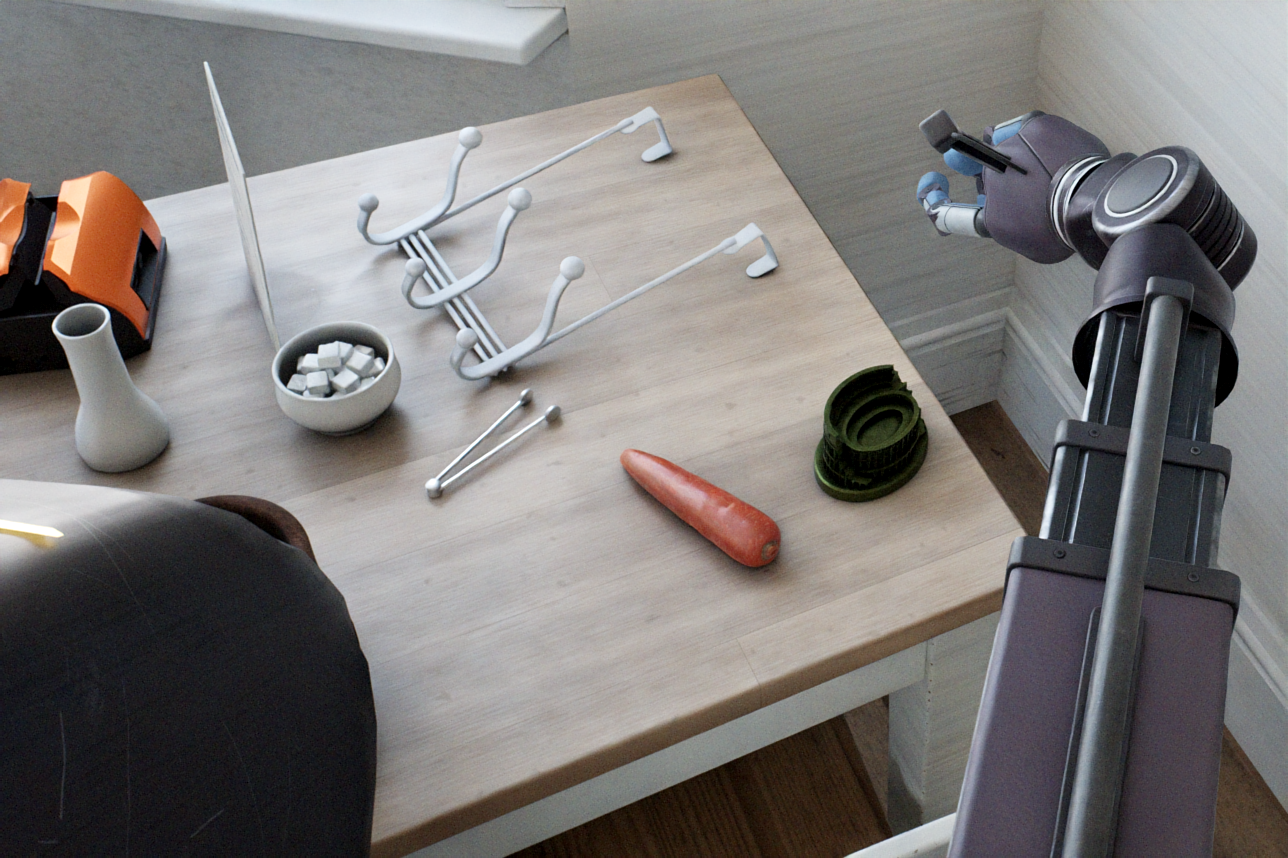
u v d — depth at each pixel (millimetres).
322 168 1562
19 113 1852
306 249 1481
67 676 126
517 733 1160
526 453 1343
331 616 170
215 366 1369
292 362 1336
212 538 162
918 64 2029
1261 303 1828
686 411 1397
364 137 1848
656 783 1259
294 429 1331
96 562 144
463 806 1116
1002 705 640
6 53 1801
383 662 1187
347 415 1299
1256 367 1871
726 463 1361
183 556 155
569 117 1663
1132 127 1971
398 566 1248
